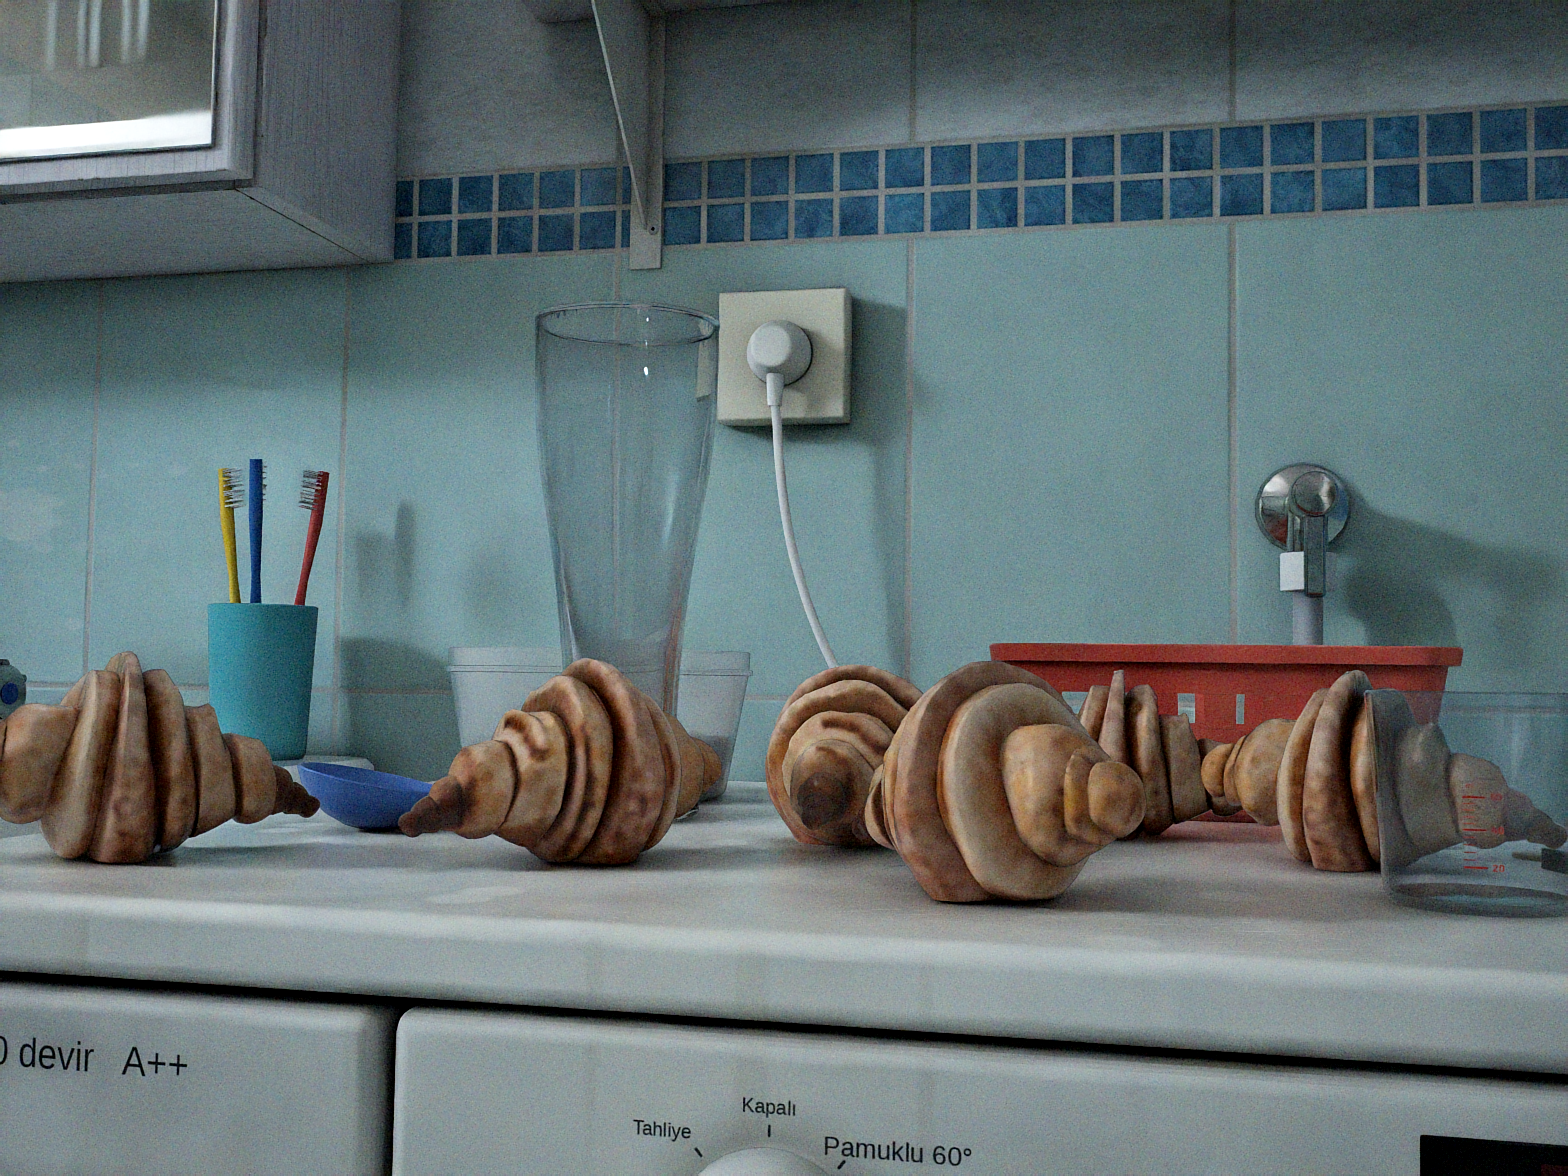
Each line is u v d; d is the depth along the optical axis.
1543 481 0.910
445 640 1.063
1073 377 0.976
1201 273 0.962
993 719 0.427
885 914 0.408
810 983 0.370
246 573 1.101
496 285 1.070
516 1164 0.384
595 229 1.056
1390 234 0.938
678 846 0.567
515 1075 0.386
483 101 1.081
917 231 1.005
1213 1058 0.355
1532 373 0.915
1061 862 0.412
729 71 1.041
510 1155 0.385
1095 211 0.979
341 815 0.597
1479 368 0.922
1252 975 0.348
